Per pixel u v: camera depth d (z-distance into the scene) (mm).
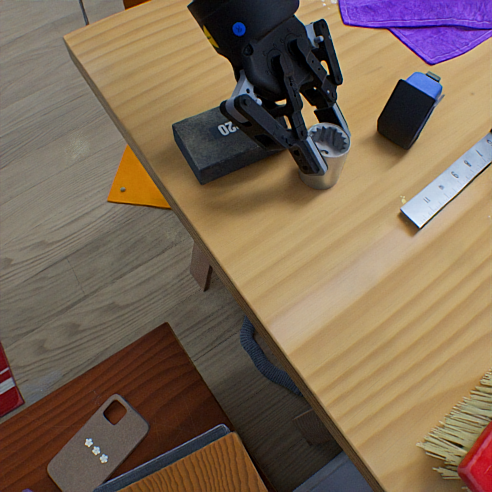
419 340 294
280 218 346
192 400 532
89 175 1432
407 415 267
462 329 297
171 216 1347
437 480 245
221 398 1070
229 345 1142
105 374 547
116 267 1257
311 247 333
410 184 365
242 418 1044
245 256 329
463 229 341
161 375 548
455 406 269
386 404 271
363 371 283
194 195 357
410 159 379
